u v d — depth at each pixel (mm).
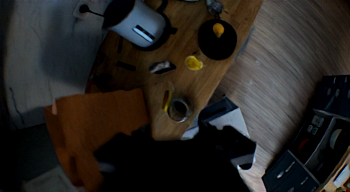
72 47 379
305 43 814
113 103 320
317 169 440
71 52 388
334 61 602
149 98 486
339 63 550
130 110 387
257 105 1150
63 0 194
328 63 671
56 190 191
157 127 489
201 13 393
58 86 402
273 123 1099
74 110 195
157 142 52
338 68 575
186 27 417
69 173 218
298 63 909
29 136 239
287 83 1001
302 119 945
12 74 133
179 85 447
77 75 497
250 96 1166
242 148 86
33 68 224
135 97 433
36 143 256
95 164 206
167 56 449
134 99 427
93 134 234
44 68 281
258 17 1007
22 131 214
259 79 1117
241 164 80
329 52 629
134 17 269
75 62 443
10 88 136
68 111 180
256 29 1046
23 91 203
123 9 239
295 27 834
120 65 512
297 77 939
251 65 1128
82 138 198
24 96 214
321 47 693
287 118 1030
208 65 412
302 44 839
